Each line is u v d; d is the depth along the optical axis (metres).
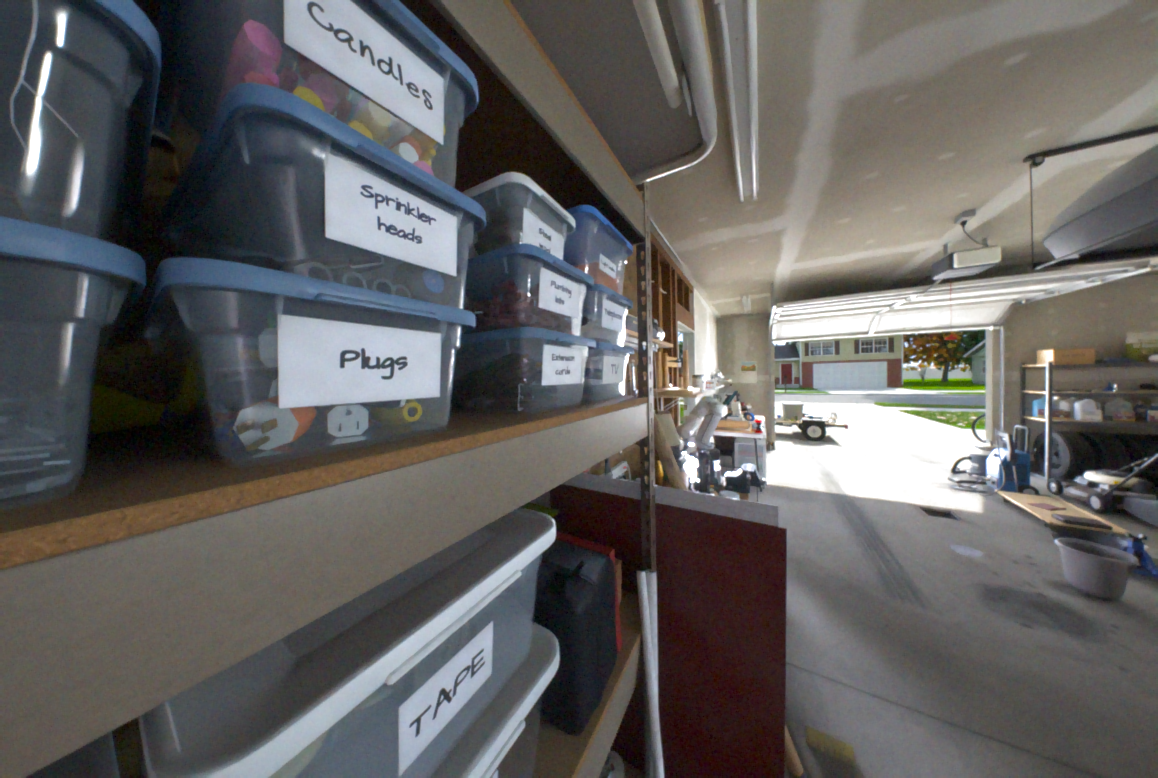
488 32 0.309
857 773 1.080
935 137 1.443
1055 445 3.840
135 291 0.166
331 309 0.258
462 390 0.518
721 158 1.580
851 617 1.792
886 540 2.598
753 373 5.918
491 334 0.429
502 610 0.370
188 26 0.241
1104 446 3.489
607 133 0.584
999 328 4.273
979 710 1.262
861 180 1.776
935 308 4.272
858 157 1.582
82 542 0.118
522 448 0.348
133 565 0.128
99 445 0.266
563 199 0.708
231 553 0.154
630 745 0.861
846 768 1.096
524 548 0.374
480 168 0.595
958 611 1.800
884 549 2.467
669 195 1.904
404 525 0.231
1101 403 3.824
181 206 0.296
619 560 0.784
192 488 0.151
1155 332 3.493
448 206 0.319
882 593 1.978
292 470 0.181
